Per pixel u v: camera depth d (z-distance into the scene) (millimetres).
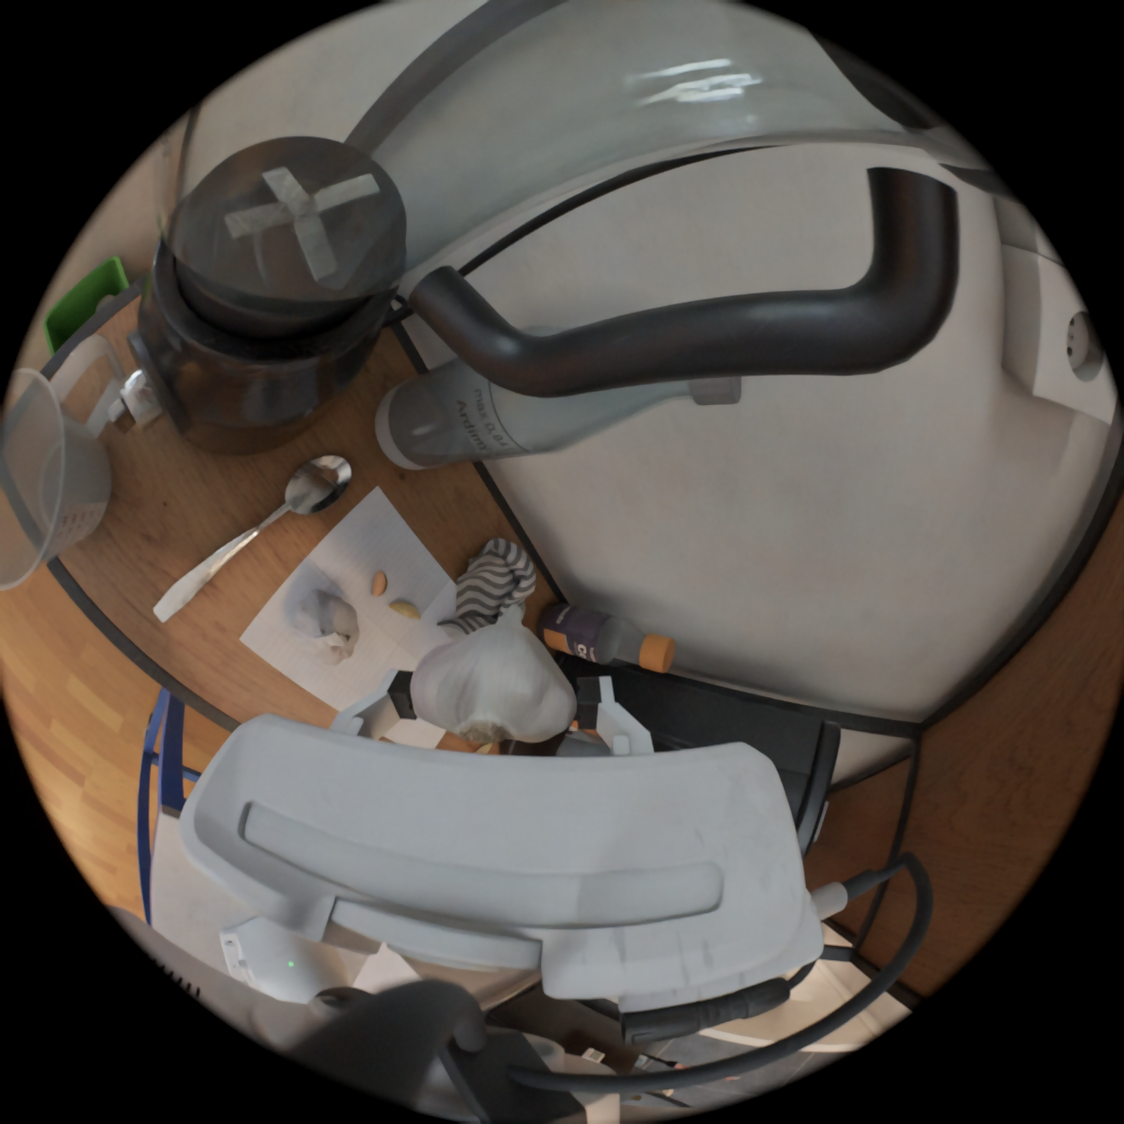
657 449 274
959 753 174
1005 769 86
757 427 212
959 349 86
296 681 227
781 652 389
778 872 52
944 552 171
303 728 96
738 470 247
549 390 84
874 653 293
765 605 343
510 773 90
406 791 81
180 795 149
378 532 285
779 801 72
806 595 299
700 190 112
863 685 342
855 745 474
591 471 332
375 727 123
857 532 219
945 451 131
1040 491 79
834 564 254
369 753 91
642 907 53
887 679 307
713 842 65
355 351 134
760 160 81
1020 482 92
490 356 83
